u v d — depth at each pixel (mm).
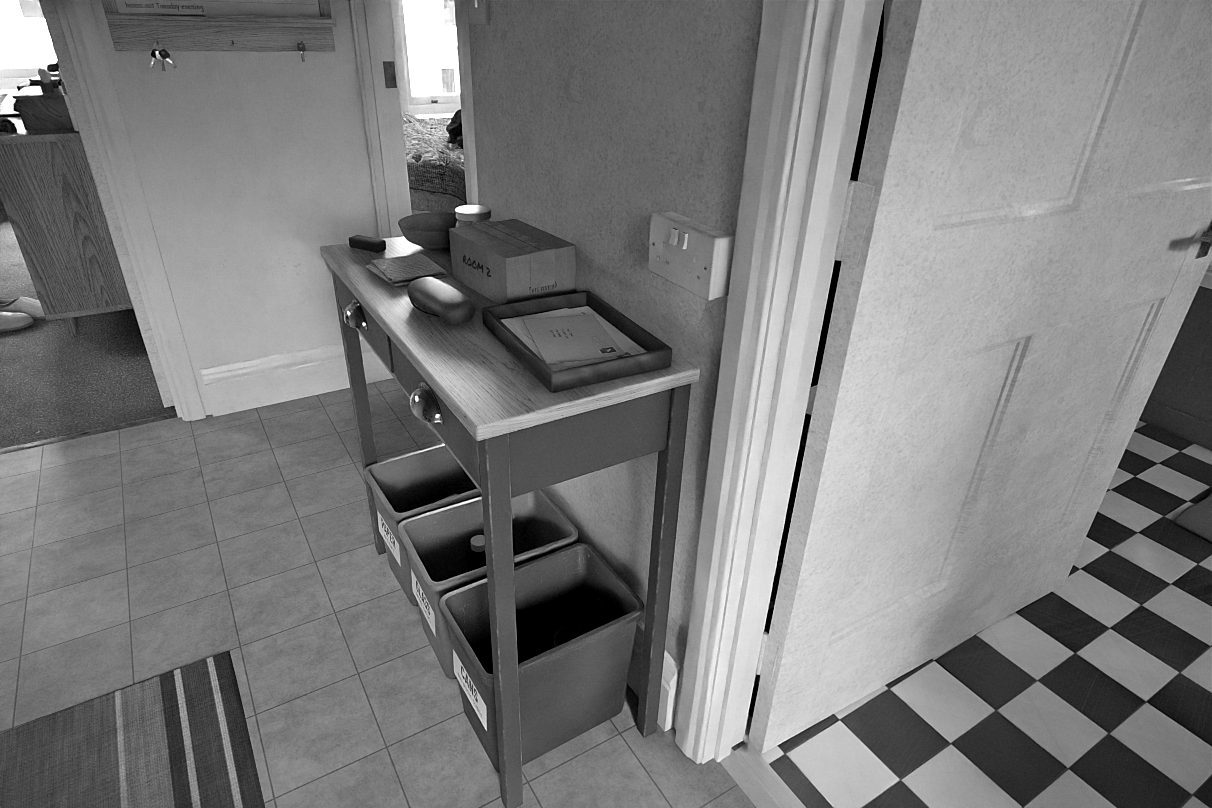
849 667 1405
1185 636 1687
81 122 2003
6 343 2849
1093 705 1508
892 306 973
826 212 878
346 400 2540
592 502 1513
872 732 1434
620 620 1289
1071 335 1291
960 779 1352
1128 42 988
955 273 1012
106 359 2757
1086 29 943
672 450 1087
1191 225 1306
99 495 2022
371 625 1638
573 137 1236
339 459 2217
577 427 974
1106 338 1365
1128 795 1336
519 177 1450
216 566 1789
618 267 1209
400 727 1413
